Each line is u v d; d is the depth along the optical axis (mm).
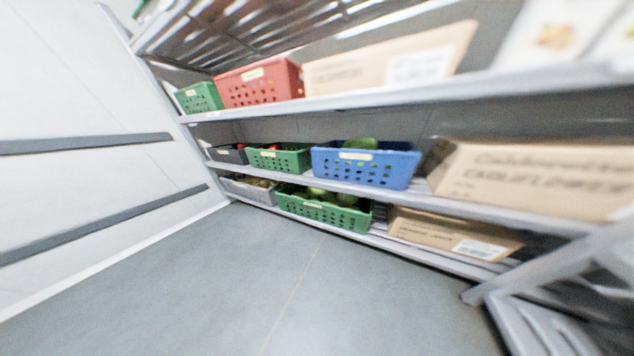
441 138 524
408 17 490
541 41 235
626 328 366
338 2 428
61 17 529
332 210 681
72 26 550
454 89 261
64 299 602
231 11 456
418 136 682
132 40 588
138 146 767
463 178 381
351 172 529
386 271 660
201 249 823
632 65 176
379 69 336
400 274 645
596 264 272
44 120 542
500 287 409
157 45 623
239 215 1124
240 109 537
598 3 201
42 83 525
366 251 766
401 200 452
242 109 533
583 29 216
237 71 493
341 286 607
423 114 625
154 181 854
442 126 620
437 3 449
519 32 251
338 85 392
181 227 1011
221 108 681
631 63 176
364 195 510
